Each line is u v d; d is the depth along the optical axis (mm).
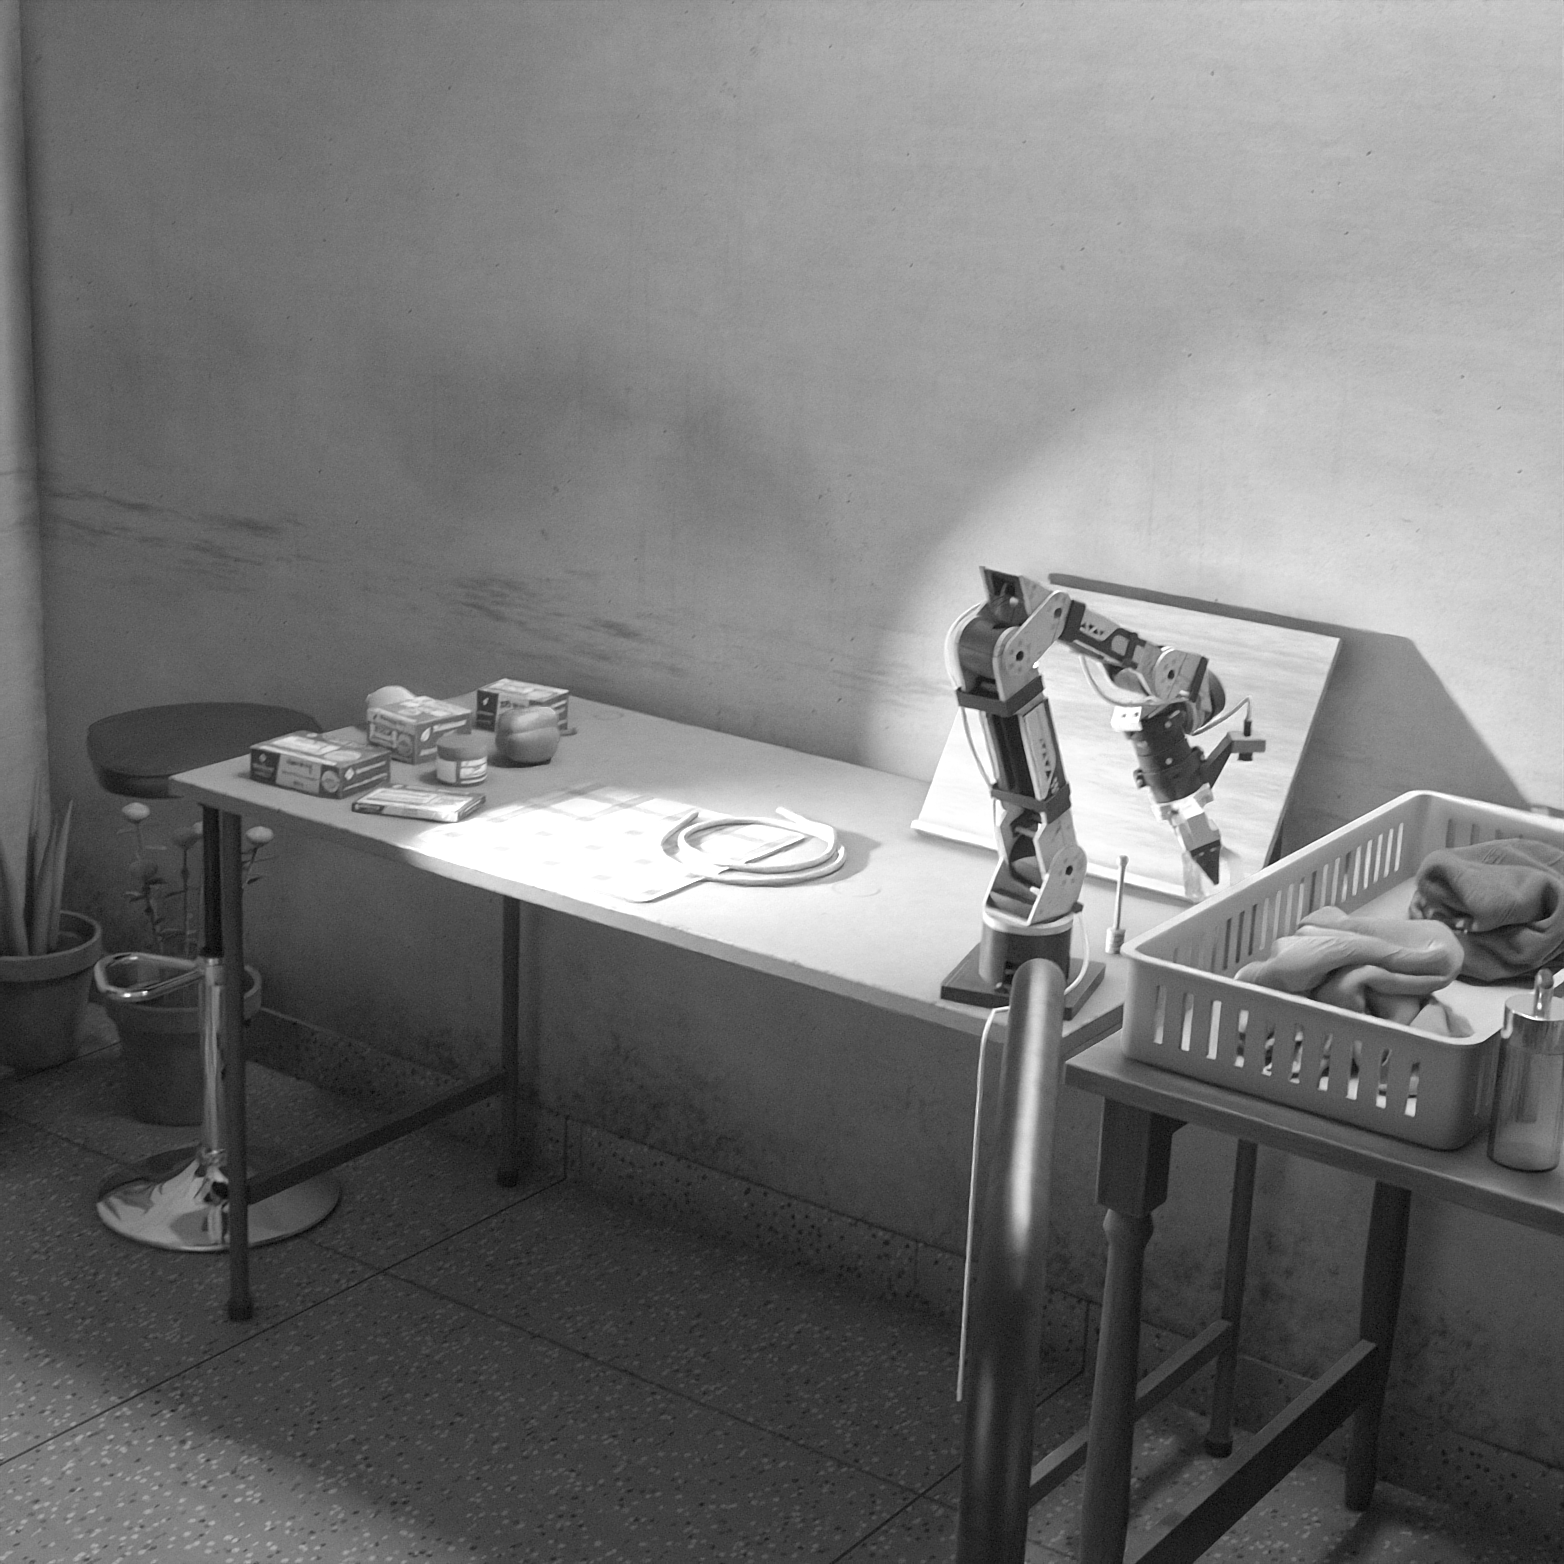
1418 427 3068
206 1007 3885
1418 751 3151
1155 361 3245
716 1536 3198
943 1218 3706
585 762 3563
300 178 4007
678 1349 3621
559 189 3725
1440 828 3078
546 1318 3687
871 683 3589
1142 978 2539
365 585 4104
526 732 3510
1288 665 3150
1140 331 3248
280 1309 3680
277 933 4387
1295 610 3206
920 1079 3680
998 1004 2785
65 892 4687
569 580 3862
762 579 3660
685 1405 3482
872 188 3428
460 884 4117
